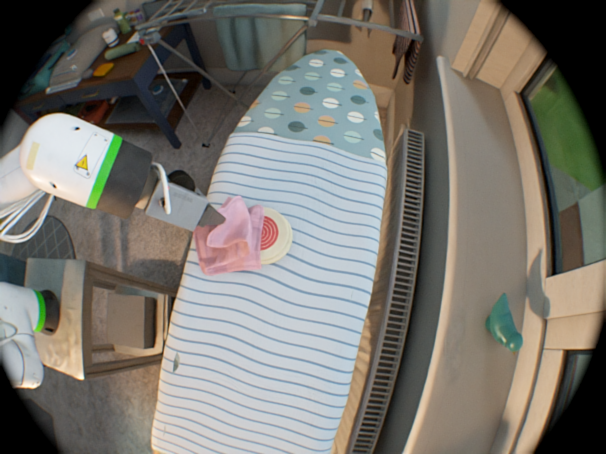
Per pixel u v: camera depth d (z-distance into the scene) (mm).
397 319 644
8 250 1537
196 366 479
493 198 495
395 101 1480
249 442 437
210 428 445
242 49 933
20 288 508
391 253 706
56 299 650
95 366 665
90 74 962
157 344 1205
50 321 600
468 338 427
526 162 482
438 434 382
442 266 573
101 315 1390
